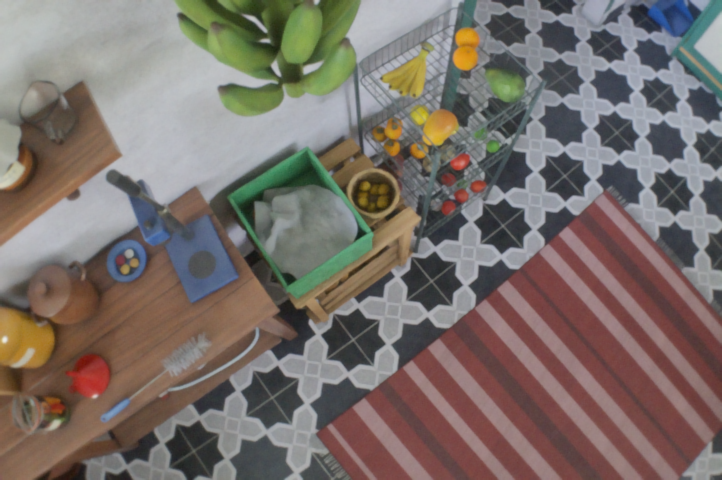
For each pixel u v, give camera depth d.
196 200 1.357
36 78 0.753
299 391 1.895
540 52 2.499
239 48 0.540
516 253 2.100
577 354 1.930
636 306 1.998
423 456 1.793
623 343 1.941
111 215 1.213
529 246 2.111
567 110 2.366
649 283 2.035
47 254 1.140
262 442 1.817
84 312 1.157
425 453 1.798
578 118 2.349
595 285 2.037
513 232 2.135
